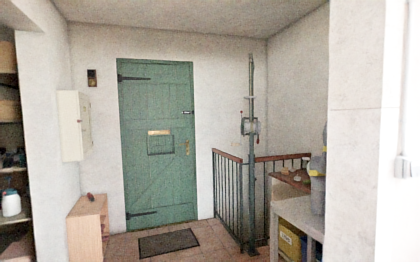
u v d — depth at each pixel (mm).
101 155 2496
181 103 2727
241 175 2113
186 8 2101
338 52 838
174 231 2629
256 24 2517
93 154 2471
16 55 1760
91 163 2472
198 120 2805
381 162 717
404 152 730
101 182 2518
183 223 2823
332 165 890
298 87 2471
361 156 772
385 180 729
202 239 2446
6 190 1878
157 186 2702
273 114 2951
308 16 2277
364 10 736
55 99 1845
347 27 797
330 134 892
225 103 2897
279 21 2452
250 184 2111
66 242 1922
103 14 2177
